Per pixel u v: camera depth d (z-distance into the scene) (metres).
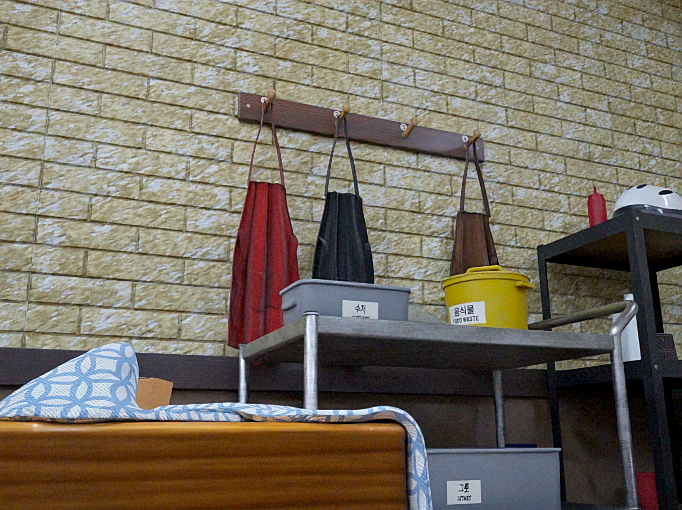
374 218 1.942
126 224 1.665
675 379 2.143
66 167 1.638
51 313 1.547
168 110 1.773
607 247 2.080
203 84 1.832
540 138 2.269
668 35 2.669
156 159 1.730
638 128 2.471
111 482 0.433
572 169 2.294
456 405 1.903
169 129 1.770
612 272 2.254
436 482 1.283
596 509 1.475
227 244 1.758
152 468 0.444
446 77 2.173
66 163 1.643
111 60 1.744
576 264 2.159
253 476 0.468
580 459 2.026
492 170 2.155
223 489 0.459
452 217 2.059
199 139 1.788
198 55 1.845
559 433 1.949
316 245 1.804
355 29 2.074
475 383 1.921
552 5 2.446
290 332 1.279
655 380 1.671
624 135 2.435
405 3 2.177
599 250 2.112
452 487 1.294
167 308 1.654
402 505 0.507
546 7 2.431
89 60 1.722
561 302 2.139
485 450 1.334
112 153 1.689
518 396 1.982
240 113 1.833
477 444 1.900
